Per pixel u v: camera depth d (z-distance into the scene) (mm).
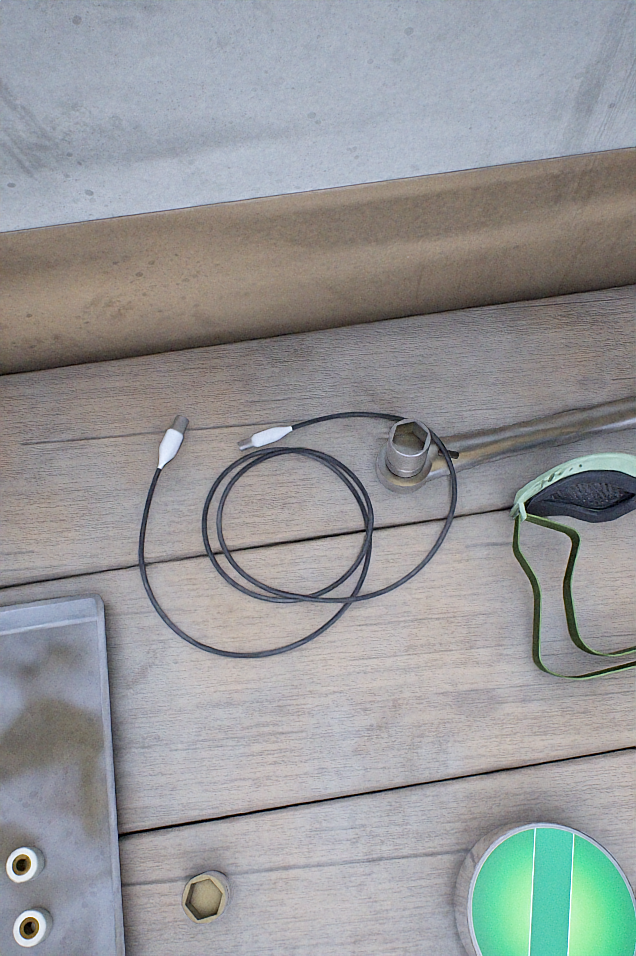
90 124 473
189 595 597
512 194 588
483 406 654
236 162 518
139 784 546
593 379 663
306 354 676
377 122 506
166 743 556
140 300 631
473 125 521
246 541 612
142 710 565
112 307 634
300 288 650
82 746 554
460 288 686
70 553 611
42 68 435
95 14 412
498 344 677
